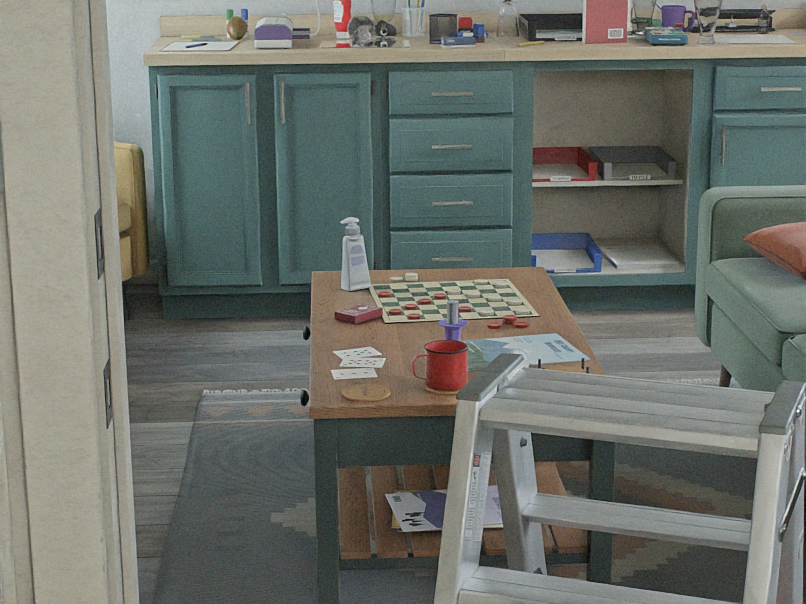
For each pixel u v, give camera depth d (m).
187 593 3.286
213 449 4.122
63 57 1.341
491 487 3.434
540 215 5.865
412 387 3.145
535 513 2.315
